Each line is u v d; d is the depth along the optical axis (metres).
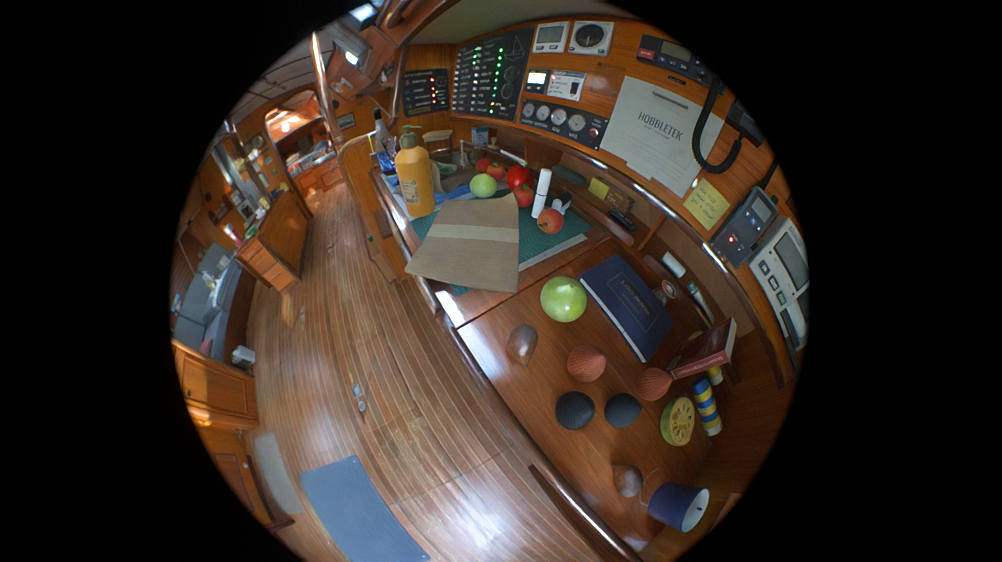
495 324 0.306
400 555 0.363
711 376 0.213
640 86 0.127
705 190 0.160
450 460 0.785
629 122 0.196
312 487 0.502
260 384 0.787
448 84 0.494
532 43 0.195
